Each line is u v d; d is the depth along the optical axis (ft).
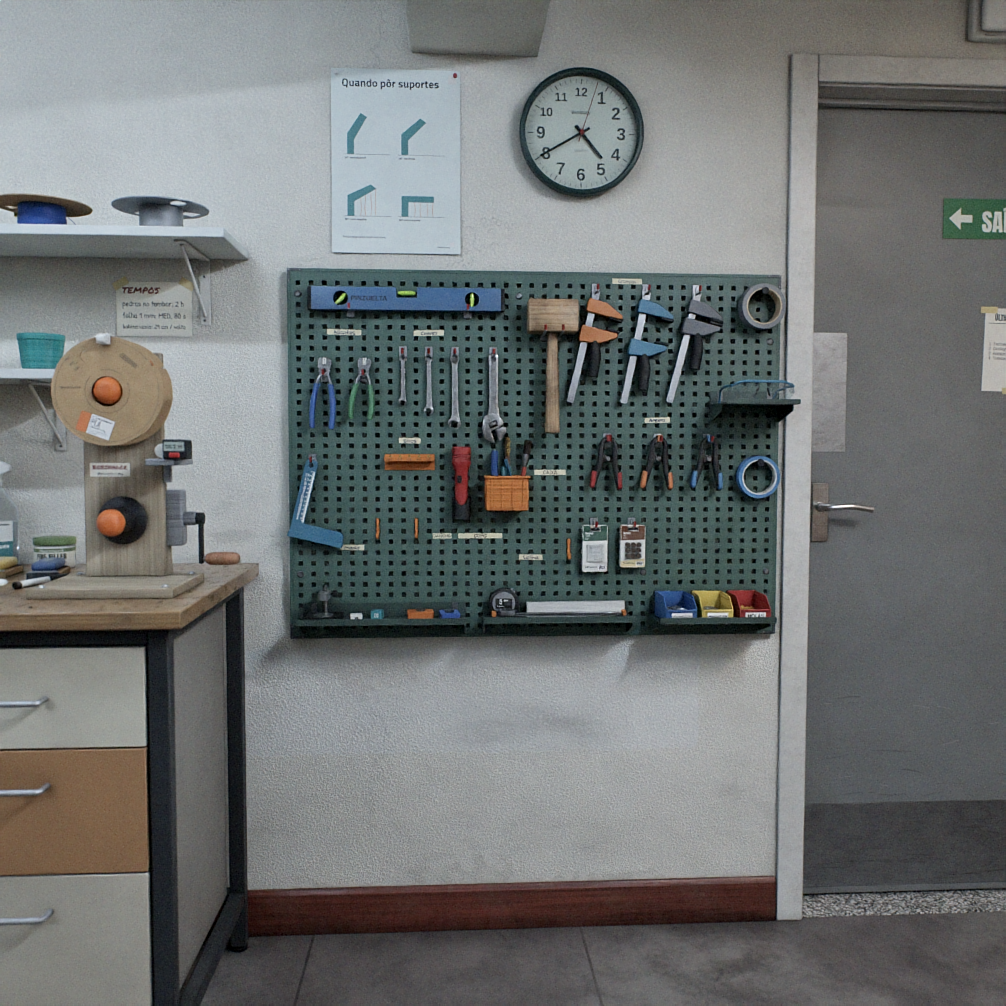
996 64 7.601
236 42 7.262
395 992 6.830
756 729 7.818
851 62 7.526
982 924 7.824
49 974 5.373
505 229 7.468
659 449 7.568
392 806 7.658
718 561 7.721
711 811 7.831
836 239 7.999
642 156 7.506
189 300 7.333
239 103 7.288
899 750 8.277
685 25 7.473
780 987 6.905
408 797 7.662
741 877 7.855
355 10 7.306
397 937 7.595
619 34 7.444
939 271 8.071
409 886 7.680
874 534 8.158
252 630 7.510
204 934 6.618
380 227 7.394
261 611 7.507
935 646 8.247
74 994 5.388
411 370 7.409
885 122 7.973
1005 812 8.365
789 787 7.815
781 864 7.846
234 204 7.326
